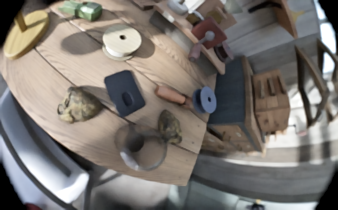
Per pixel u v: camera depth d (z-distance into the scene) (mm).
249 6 248
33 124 303
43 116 98
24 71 63
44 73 102
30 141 224
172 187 988
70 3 109
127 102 207
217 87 525
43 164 253
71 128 133
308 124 215
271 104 266
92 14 146
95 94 172
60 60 127
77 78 152
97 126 165
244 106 340
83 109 132
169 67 293
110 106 188
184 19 273
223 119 391
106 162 160
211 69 372
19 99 56
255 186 512
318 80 100
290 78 392
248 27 341
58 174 309
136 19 251
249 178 603
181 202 776
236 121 338
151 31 277
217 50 333
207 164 1041
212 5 229
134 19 247
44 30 81
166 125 223
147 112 233
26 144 191
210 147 907
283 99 229
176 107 284
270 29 276
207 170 990
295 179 257
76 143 134
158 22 276
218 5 220
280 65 386
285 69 379
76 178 436
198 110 328
